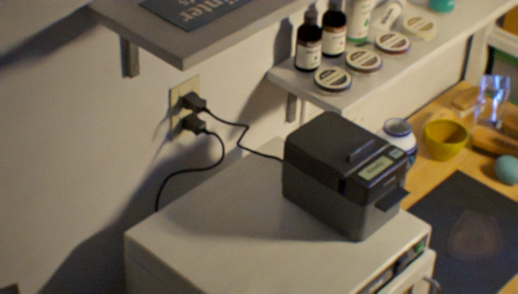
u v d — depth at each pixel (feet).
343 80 5.919
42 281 5.378
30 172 4.909
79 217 5.367
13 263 5.127
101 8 4.637
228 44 4.505
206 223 5.475
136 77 5.192
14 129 4.688
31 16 4.444
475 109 7.972
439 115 7.681
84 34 4.753
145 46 4.460
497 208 6.991
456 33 6.539
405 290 5.498
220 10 4.643
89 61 4.865
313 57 6.010
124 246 5.813
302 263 5.248
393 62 6.222
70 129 4.987
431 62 7.861
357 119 7.252
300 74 6.072
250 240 5.377
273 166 5.904
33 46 4.537
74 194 5.246
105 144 5.251
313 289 5.098
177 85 5.485
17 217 4.988
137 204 5.719
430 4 6.726
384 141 5.444
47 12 4.507
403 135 6.879
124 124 5.295
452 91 8.190
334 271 5.209
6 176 4.793
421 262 5.529
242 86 5.984
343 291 5.094
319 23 6.321
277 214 5.557
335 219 5.412
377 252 5.338
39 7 4.456
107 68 4.989
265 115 6.335
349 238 5.397
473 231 6.786
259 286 5.101
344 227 5.386
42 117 4.795
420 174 7.289
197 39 4.444
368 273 5.206
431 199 7.044
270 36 5.966
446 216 6.902
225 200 5.637
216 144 6.058
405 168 5.366
